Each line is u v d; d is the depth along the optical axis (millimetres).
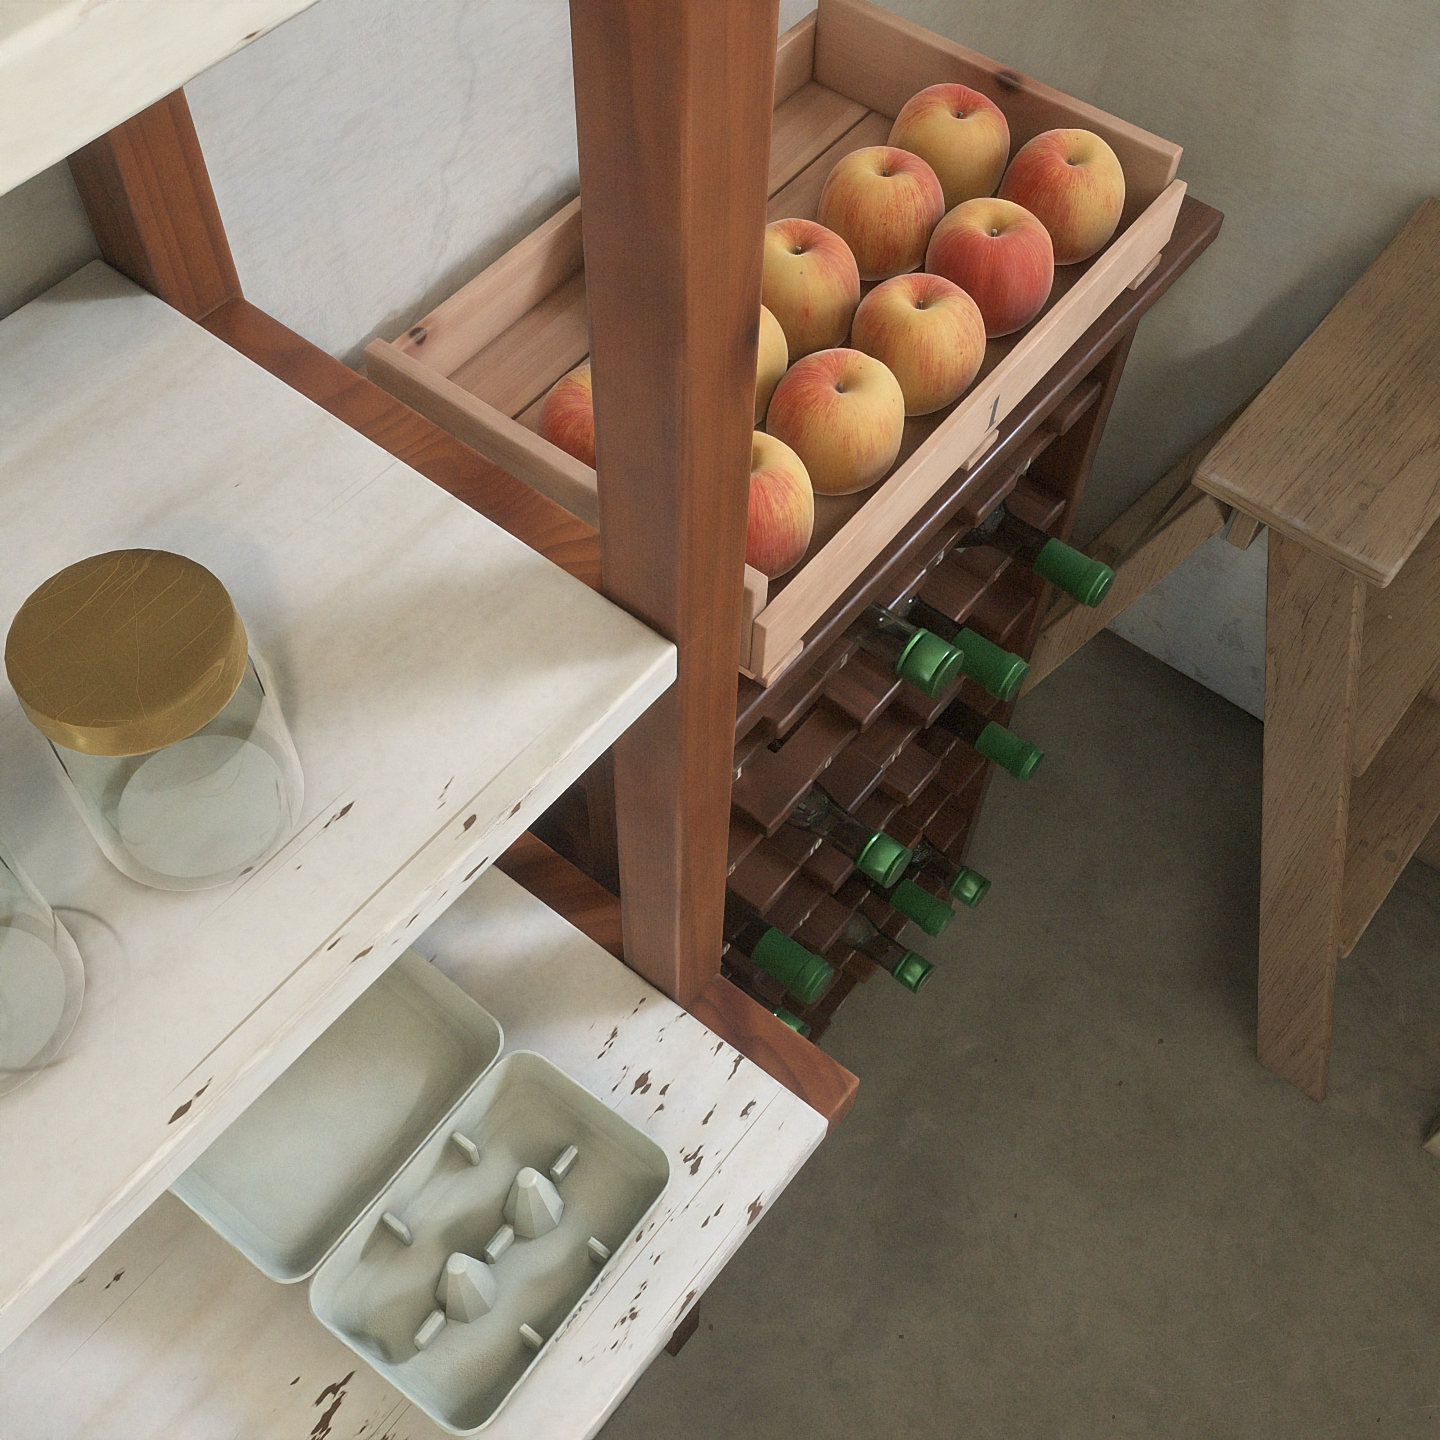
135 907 516
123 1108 480
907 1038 1742
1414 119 1364
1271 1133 1696
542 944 862
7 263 658
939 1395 1545
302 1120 789
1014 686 1076
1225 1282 1611
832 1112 839
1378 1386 1561
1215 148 1502
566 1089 794
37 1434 725
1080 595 1121
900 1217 1636
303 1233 769
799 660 799
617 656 575
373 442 629
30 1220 462
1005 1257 1618
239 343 686
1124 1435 1531
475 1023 810
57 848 527
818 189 970
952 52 947
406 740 553
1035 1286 1603
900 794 1341
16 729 551
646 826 714
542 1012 841
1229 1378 1561
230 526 603
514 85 852
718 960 867
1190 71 1467
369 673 568
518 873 910
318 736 553
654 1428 1522
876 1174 1660
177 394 638
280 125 736
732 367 491
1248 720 1981
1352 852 1595
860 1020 1752
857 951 1653
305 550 597
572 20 399
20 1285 452
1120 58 1504
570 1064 826
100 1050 490
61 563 591
